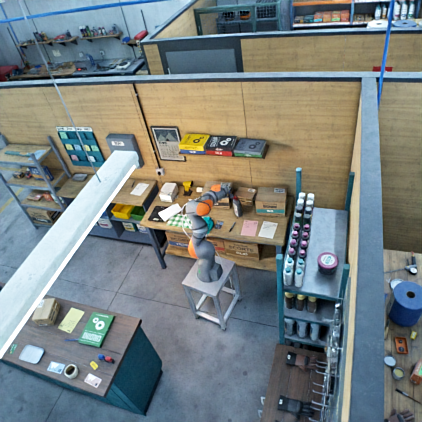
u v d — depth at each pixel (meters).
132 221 4.491
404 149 3.063
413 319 2.472
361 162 1.999
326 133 3.203
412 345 2.443
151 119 3.728
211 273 3.338
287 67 4.011
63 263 1.218
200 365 3.497
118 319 2.940
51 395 3.487
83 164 4.549
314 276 2.240
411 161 3.120
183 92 3.376
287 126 3.282
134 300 4.194
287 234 4.178
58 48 8.273
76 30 7.787
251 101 3.218
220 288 3.327
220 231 3.629
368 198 1.785
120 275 4.507
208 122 3.530
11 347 2.890
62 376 2.640
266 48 3.934
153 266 4.531
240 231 3.585
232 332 3.703
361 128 2.249
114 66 7.582
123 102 3.684
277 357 2.551
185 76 3.299
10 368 3.772
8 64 9.098
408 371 2.322
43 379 3.627
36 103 4.090
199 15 5.599
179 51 4.287
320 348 2.918
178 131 3.704
